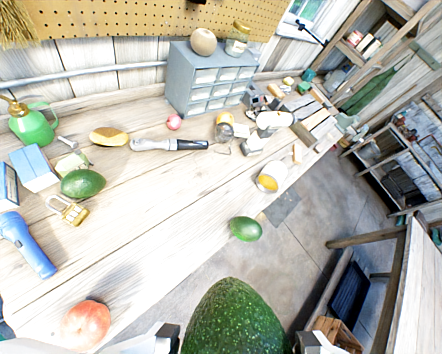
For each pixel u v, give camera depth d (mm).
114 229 398
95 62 440
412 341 619
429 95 1919
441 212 2339
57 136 438
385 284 1840
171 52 510
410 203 2483
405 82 2082
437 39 1671
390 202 2773
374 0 1046
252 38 709
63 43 355
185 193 512
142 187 471
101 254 365
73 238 356
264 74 1003
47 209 358
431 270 923
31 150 355
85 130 478
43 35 303
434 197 1975
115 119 534
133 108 580
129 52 480
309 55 1219
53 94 430
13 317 258
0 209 311
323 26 1037
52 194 376
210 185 557
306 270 1531
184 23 485
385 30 1784
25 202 345
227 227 513
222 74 634
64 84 430
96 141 446
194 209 500
